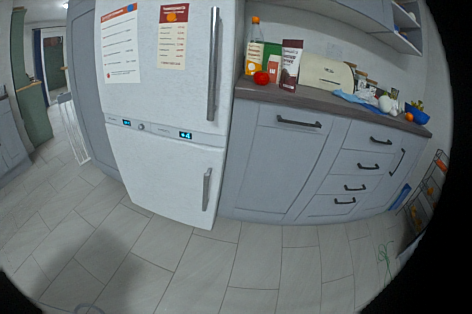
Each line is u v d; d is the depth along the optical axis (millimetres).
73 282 273
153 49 459
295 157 552
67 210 745
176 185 677
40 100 1358
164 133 589
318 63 621
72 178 1063
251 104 522
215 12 314
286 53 470
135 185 806
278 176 609
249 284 457
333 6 479
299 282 380
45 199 735
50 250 381
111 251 586
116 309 233
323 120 453
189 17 389
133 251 628
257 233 782
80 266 401
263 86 534
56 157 1263
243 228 832
